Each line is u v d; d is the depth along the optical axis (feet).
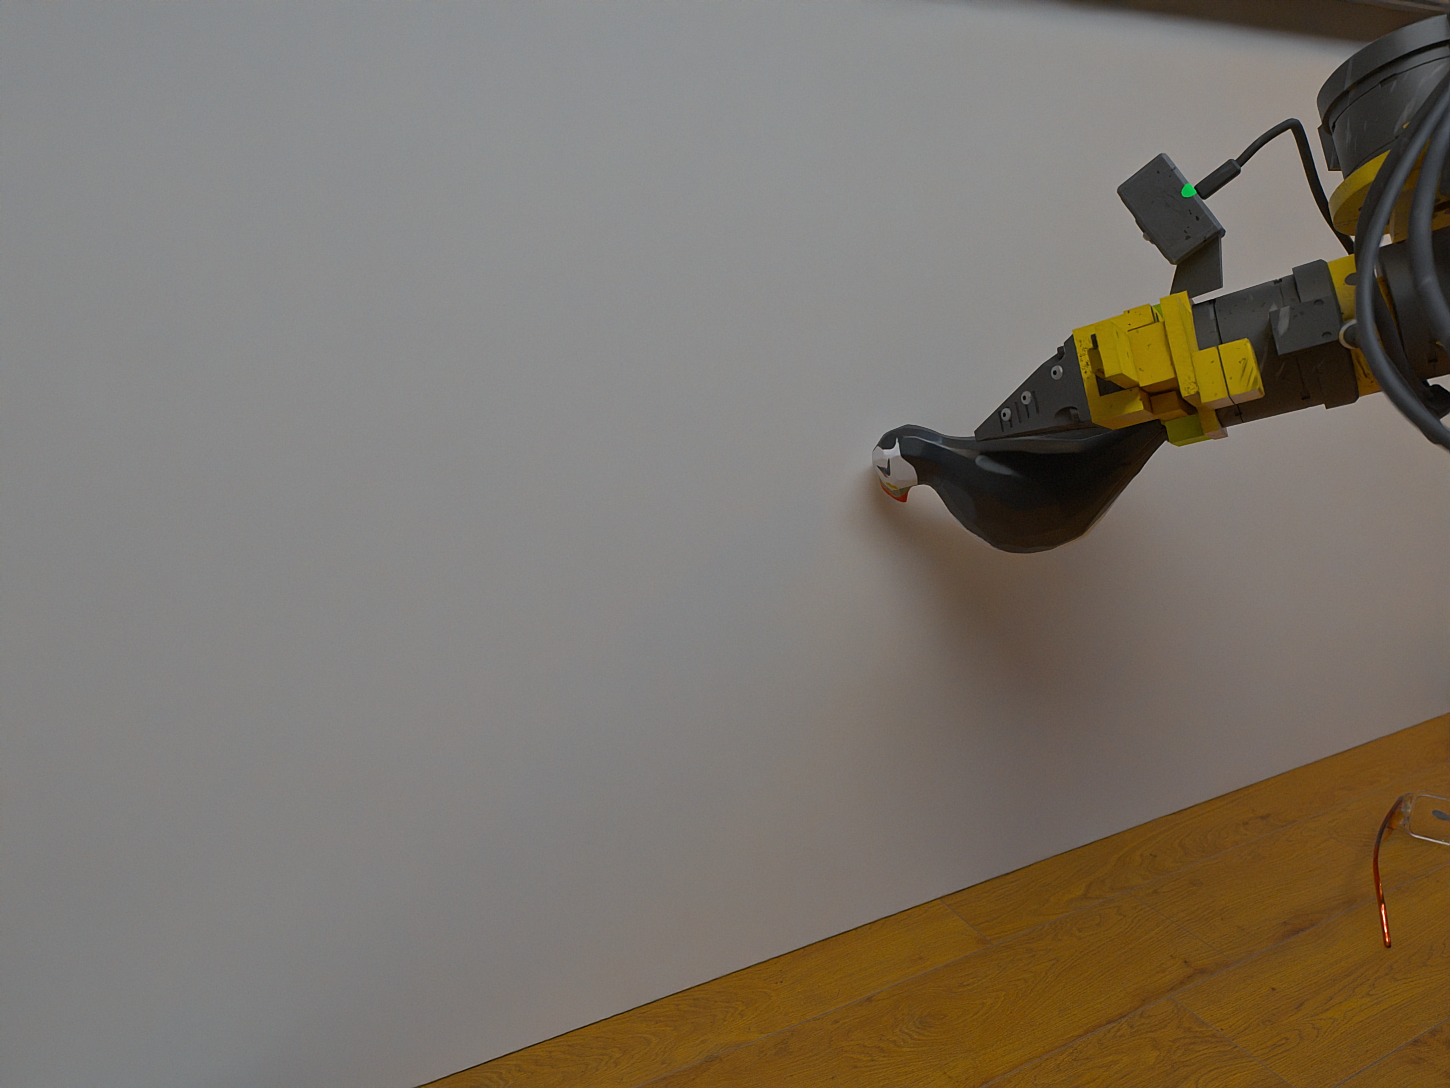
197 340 1.157
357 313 1.230
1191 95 1.788
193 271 1.141
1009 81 1.602
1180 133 1.794
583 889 1.543
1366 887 1.885
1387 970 1.650
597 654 1.473
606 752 1.513
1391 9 1.986
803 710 1.668
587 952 1.570
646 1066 1.505
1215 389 1.147
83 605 1.158
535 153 1.288
